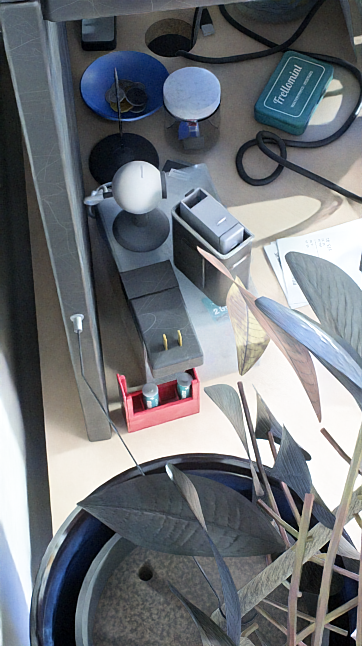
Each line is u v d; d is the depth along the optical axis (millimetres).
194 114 1157
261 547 596
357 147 1222
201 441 1054
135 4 603
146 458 1046
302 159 1215
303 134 1232
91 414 1002
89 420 1012
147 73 1261
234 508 589
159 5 606
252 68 1279
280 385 1082
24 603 919
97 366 927
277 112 1220
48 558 785
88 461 1046
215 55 1290
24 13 585
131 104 1244
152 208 985
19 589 896
